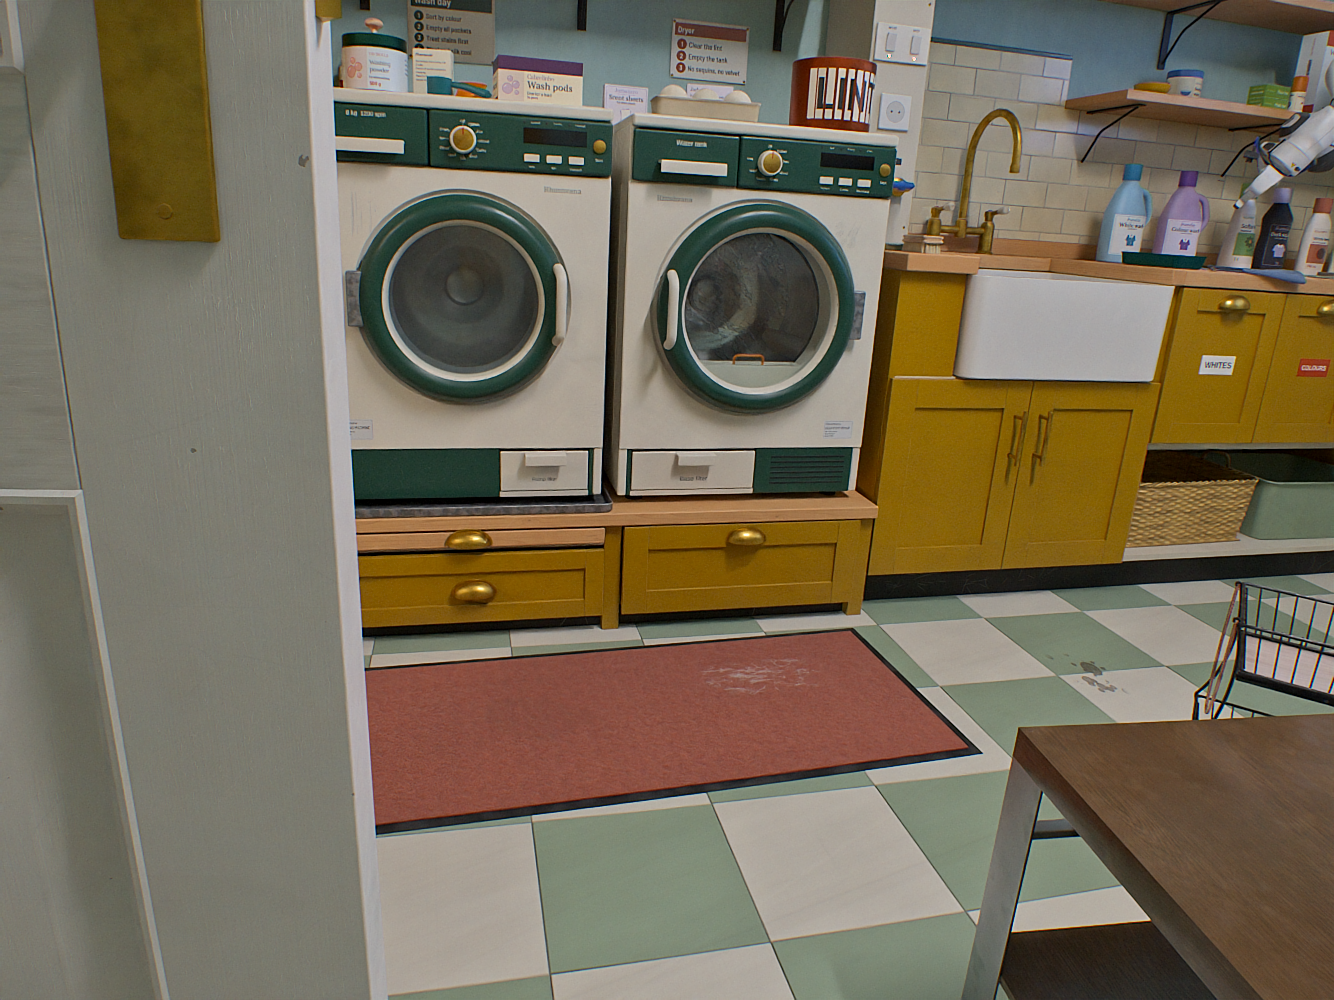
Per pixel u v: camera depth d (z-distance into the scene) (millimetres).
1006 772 1568
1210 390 2264
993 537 2232
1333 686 1280
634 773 1502
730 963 1125
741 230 1823
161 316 373
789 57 2355
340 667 433
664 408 1947
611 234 2005
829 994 1085
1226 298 2174
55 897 460
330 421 398
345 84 1654
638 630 2048
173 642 418
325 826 460
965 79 2476
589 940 1150
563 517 1909
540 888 1237
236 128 355
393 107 1636
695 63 2299
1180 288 2153
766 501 2081
